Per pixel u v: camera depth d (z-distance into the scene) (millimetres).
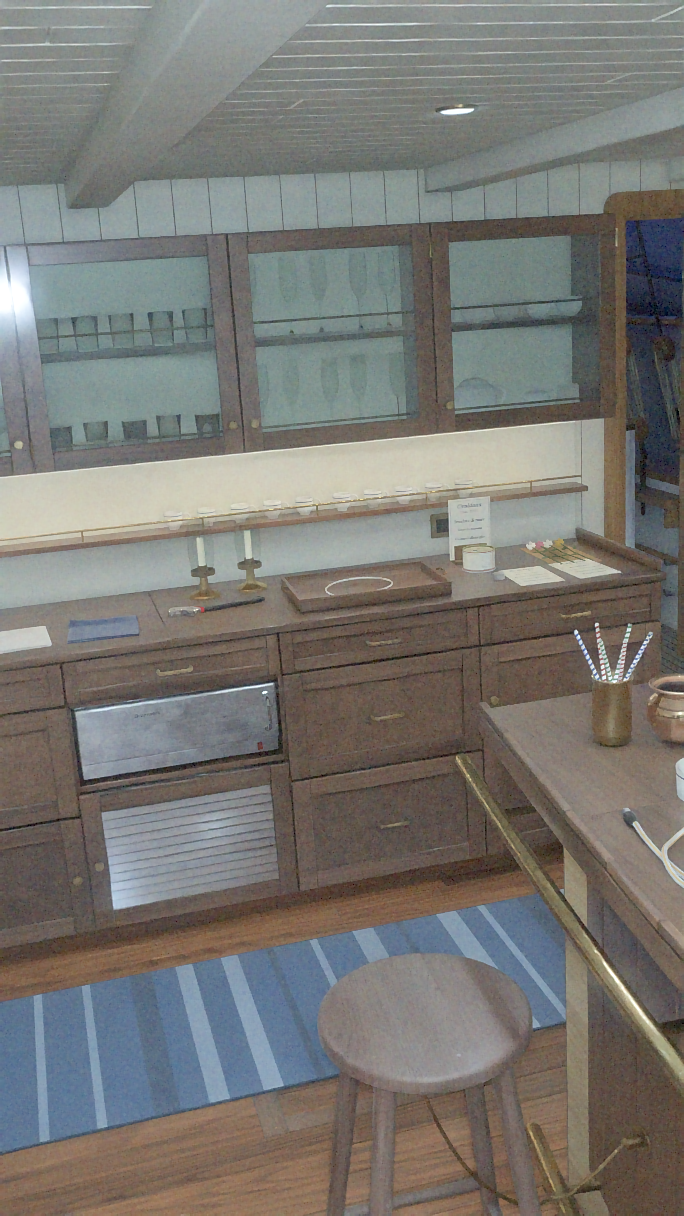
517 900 3587
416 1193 2065
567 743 1954
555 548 3934
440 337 3558
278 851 3509
